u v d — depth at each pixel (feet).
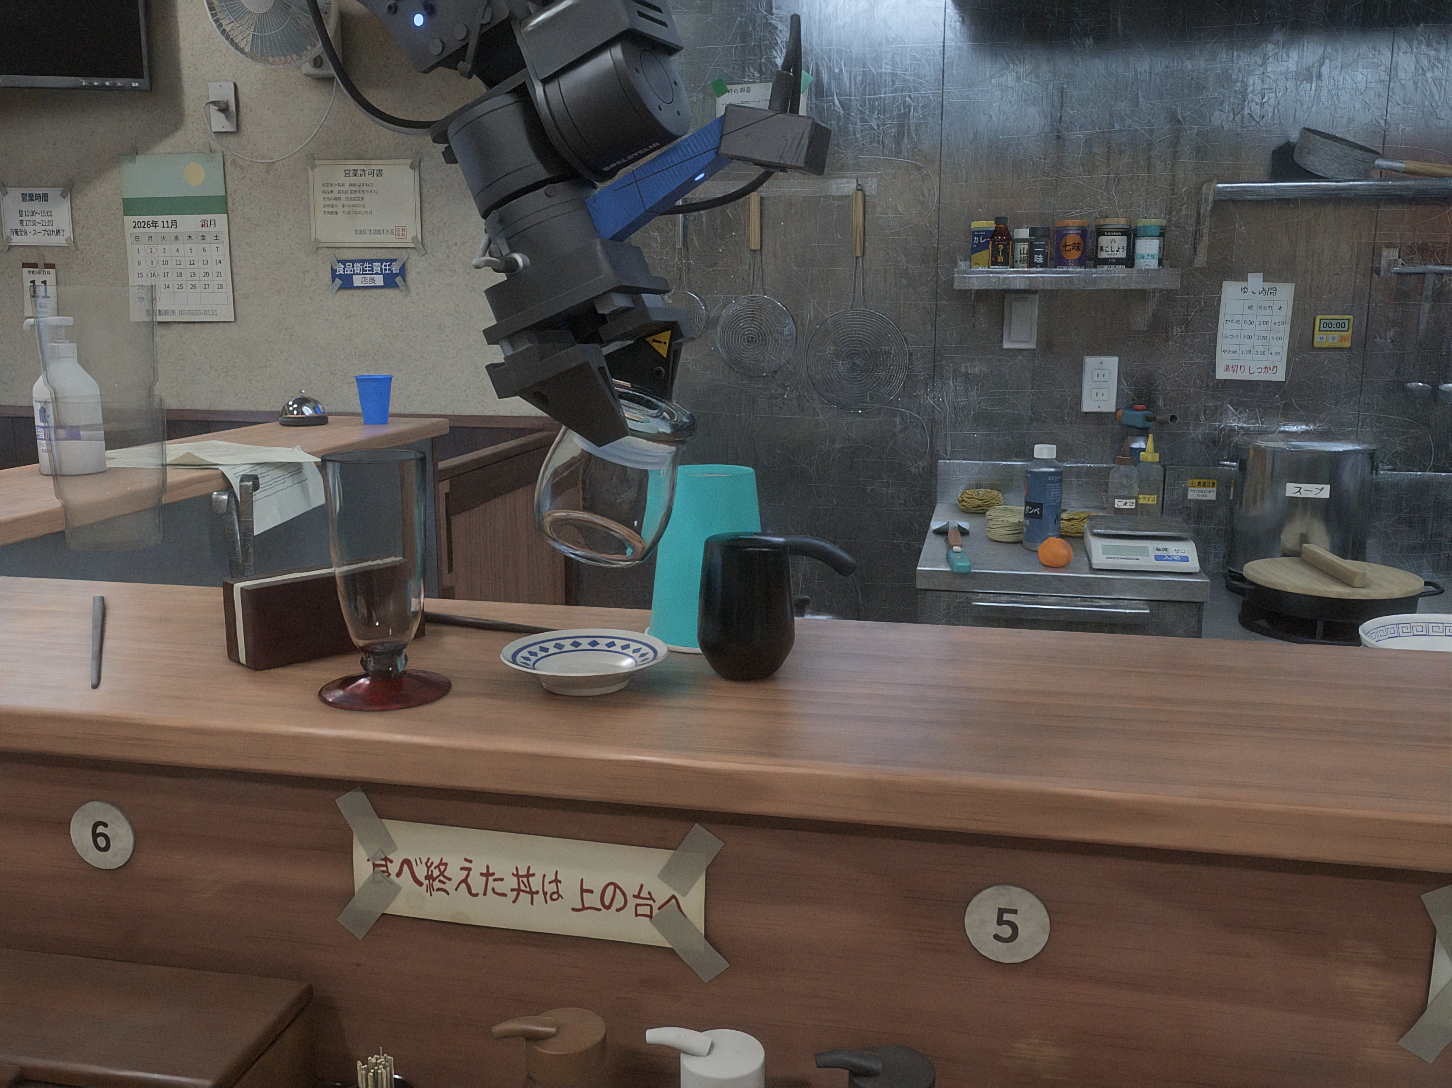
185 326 11.028
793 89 1.996
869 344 9.850
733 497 2.729
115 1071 2.086
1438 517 9.137
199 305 10.928
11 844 2.510
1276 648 2.783
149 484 5.178
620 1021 2.300
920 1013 2.177
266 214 10.685
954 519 9.133
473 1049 2.375
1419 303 9.006
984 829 2.044
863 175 9.631
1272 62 8.922
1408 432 9.173
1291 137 8.983
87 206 11.013
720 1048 1.997
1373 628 4.223
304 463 6.217
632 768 2.151
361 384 7.490
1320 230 9.052
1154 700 2.427
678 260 10.038
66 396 5.356
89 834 2.459
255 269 10.796
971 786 2.036
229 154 10.656
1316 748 2.171
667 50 2.012
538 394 1.931
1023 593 7.435
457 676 2.580
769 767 2.103
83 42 10.266
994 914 2.110
